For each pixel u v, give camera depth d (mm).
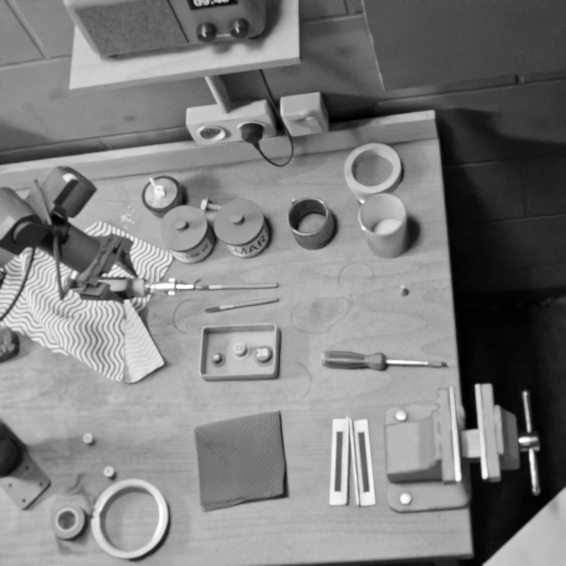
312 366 1885
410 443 1715
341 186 2025
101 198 2127
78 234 1625
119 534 1828
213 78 1863
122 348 1972
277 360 1889
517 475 2617
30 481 1892
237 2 1511
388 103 1971
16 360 2014
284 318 1935
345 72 1887
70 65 1862
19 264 2080
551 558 1704
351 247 1967
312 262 1971
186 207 1996
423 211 1967
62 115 1996
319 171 2048
